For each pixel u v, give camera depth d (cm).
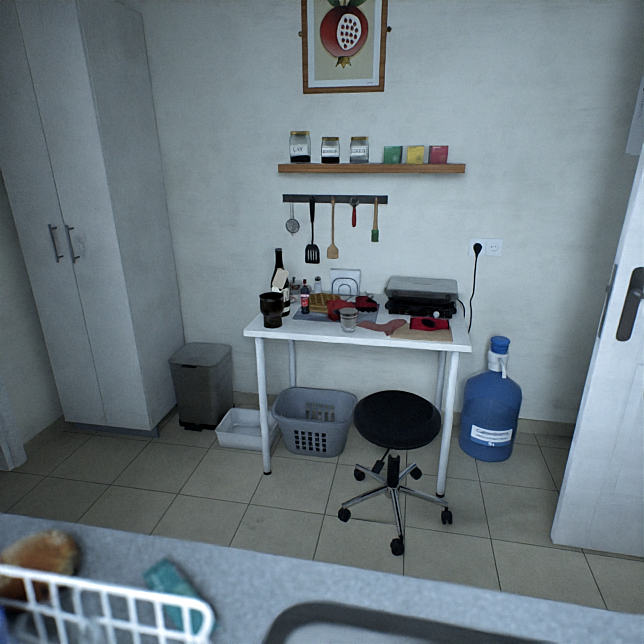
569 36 179.6
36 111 183.0
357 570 61.7
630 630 54.2
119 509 193.4
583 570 164.8
